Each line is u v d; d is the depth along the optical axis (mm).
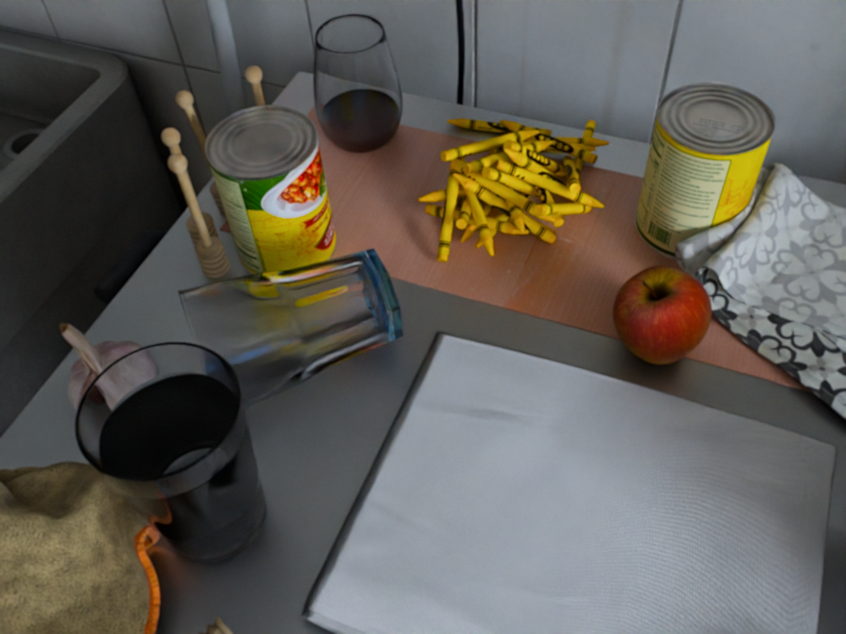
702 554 461
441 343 564
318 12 935
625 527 473
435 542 473
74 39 1125
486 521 479
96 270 1138
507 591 452
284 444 533
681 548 463
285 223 577
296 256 603
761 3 742
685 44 798
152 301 615
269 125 579
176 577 481
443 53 912
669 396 524
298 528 497
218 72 1069
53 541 459
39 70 1143
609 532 471
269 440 536
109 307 614
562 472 495
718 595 446
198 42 1042
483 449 508
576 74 869
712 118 560
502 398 531
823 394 528
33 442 543
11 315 999
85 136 1035
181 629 462
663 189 579
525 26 849
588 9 809
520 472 497
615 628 438
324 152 711
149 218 1217
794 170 854
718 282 586
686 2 767
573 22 826
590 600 448
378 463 510
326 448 530
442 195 631
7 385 1038
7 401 1045
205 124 1152
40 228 1005
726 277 573
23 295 1009
